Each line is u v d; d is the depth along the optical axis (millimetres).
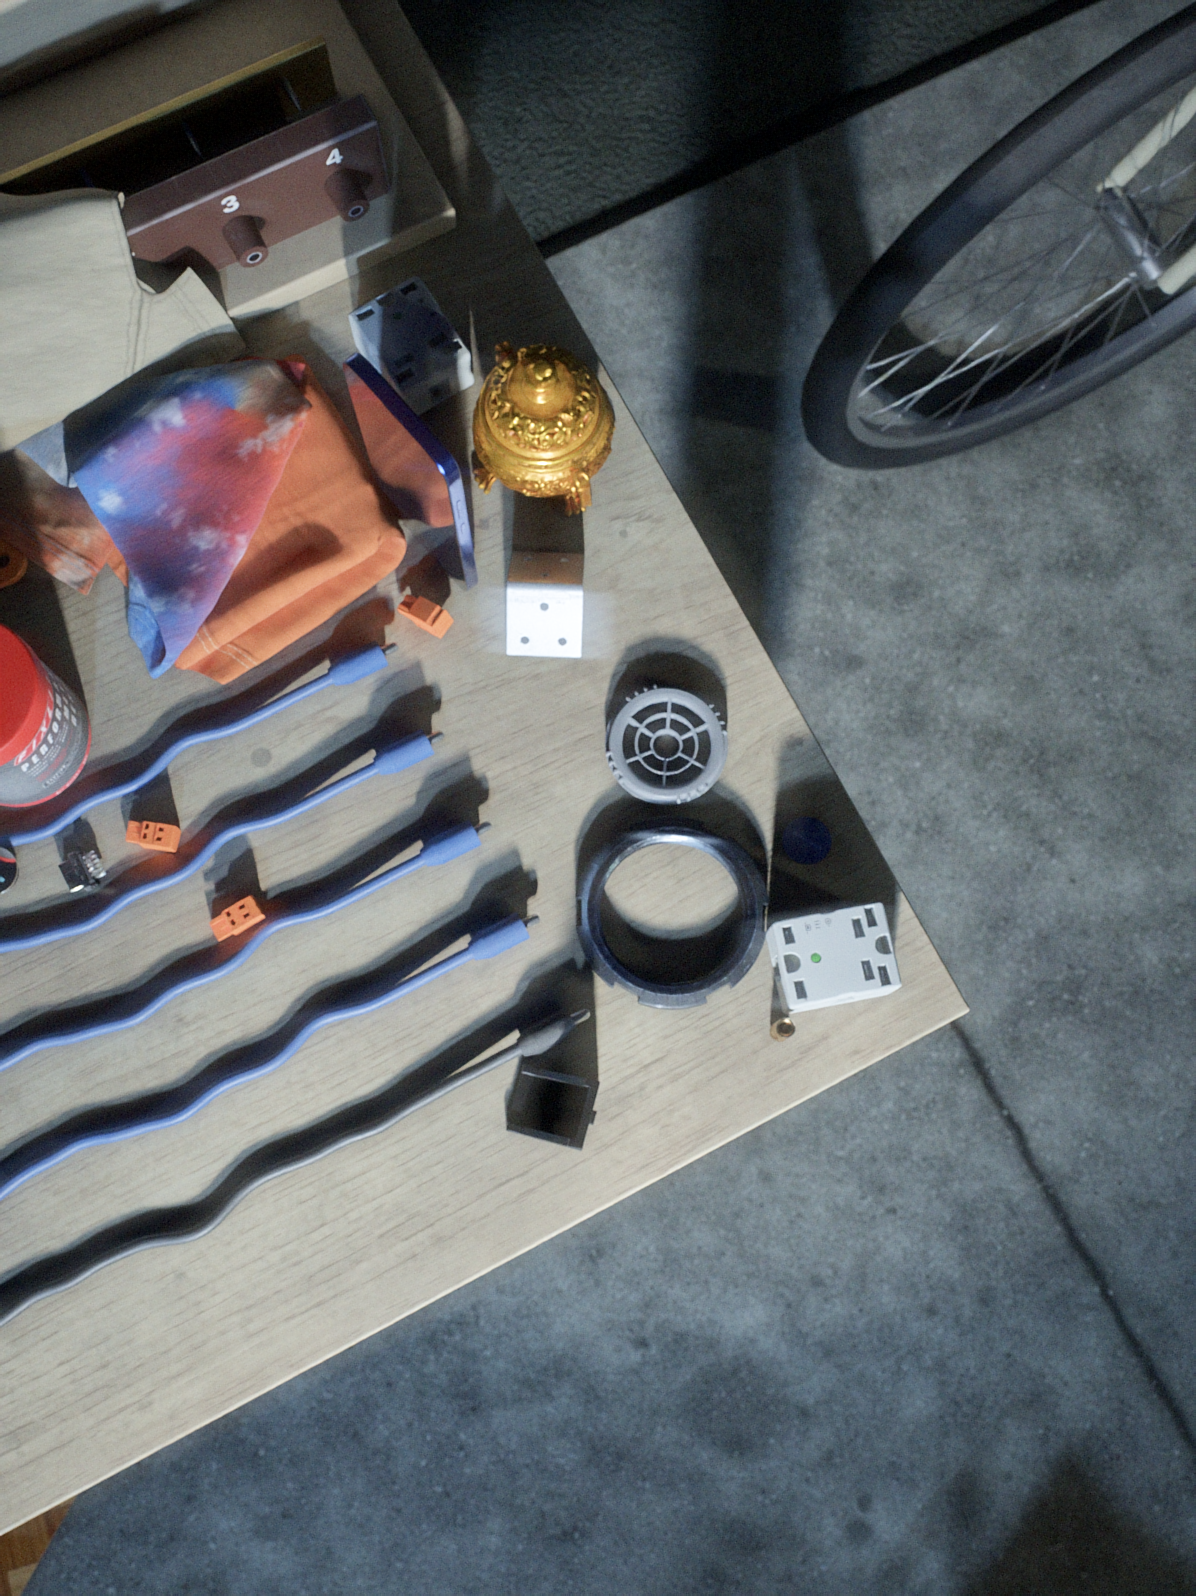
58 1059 834
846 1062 839
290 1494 1540
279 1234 817
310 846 859
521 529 898
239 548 870
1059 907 1670
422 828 862
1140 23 1892
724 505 1757
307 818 862
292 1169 818
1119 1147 1619
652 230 1826
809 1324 1579
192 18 942
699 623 888
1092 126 1163
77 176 889
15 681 776
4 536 881
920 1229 1600
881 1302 1585
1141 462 1775
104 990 841
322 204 898
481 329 923
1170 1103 1629
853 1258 1593
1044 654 1727
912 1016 845
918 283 1263
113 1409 798
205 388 881
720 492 1761
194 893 853
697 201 1834
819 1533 1539
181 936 848
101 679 877
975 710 1713
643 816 865
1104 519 1761
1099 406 1789
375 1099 832
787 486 1763
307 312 924
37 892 852
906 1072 1632
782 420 1779
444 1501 1540
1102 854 1682
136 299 856
